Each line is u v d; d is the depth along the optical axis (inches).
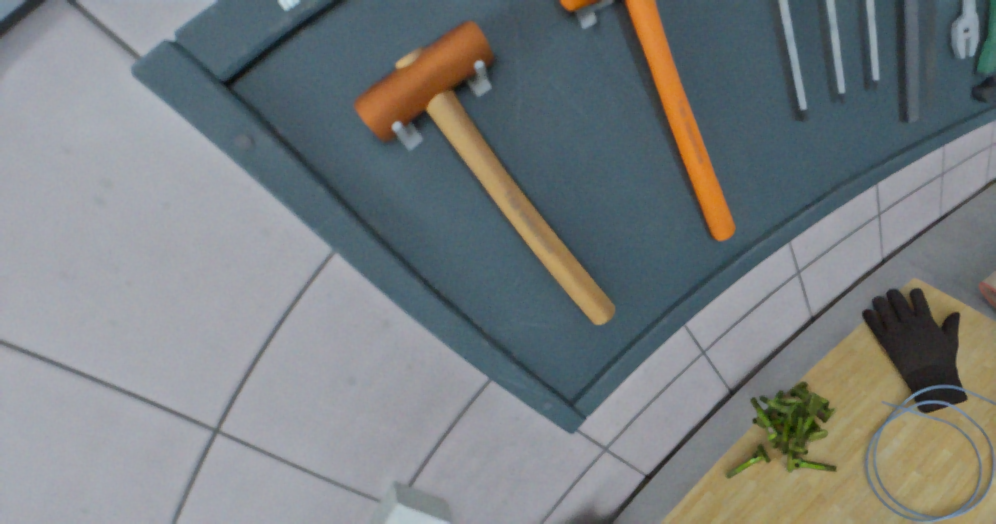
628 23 7.16
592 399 15.74
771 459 22.57
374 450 8.45
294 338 4.45
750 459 22.10
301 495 5.97
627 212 12.32
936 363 23.64
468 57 4.06
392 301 6.64
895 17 13.55
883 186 23.44
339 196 3.83
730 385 24.82
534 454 15.53
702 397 23.37
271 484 4.79
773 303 23.24
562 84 7.24
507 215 8.30
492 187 7.27
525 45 5.48
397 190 5.23
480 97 5.58
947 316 25.30
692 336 19.86
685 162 12.21
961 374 23.97
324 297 4.90
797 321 26.16
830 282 26.16
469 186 7.09
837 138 17.41
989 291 26.46
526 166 8.22
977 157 28.85
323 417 6.18
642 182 11.96
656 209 13.21
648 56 8.04
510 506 15.58
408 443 9.72
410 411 9.34
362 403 7.44
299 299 4.18
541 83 6.72
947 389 22.98
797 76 12.55
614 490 21.45
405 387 8.80
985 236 29.12
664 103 9.78
